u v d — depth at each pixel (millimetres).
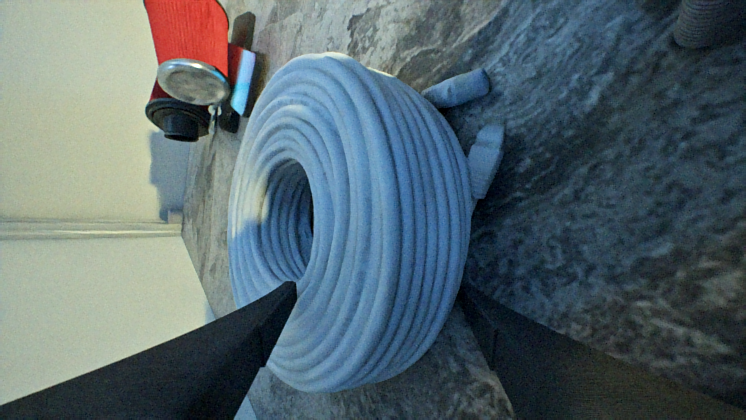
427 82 136
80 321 321
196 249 492
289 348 112
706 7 59
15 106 416
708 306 69
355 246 85
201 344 67
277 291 100
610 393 52
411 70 144
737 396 65
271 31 286
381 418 148
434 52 134
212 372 58
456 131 123
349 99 92
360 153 84
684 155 73
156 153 551
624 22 83
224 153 391
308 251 185
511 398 69
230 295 342
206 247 441
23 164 439
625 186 81
